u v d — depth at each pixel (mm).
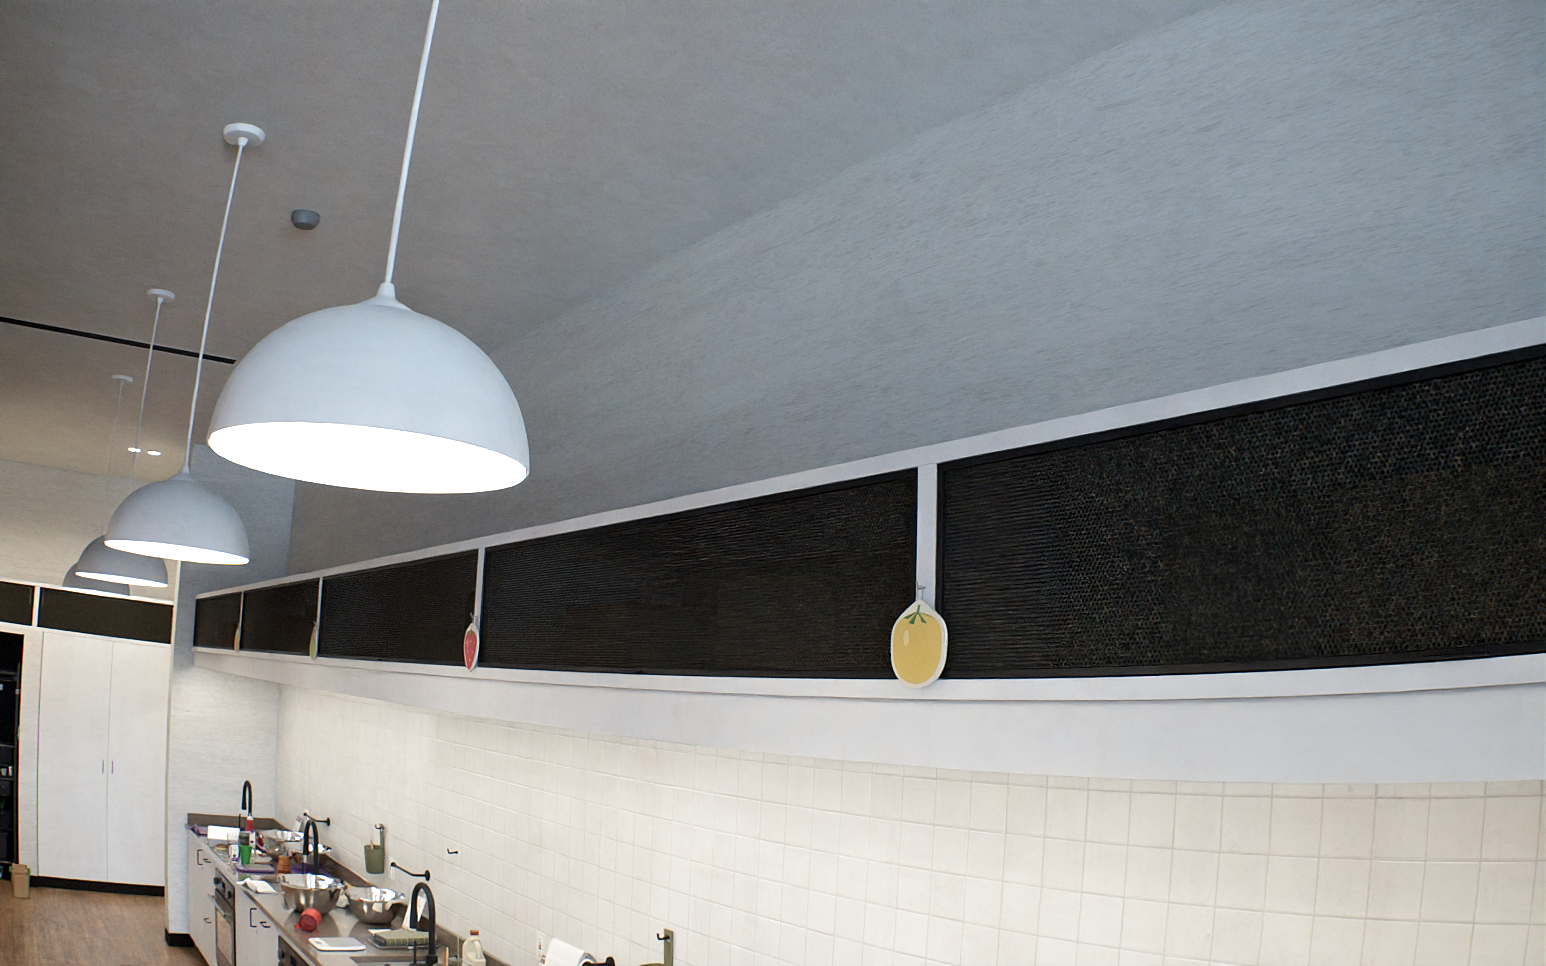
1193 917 1879
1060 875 2158
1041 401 2413
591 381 4137
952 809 2436
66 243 3644
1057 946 2123
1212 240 2084
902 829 2550
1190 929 1878
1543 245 1484
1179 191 2163
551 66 2589
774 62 2546
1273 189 1970
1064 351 2377
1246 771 1227
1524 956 1318
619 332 4018
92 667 7988
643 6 2327
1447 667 1014
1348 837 1655
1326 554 1172
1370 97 1791
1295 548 1209
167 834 6784
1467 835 1466
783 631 1973
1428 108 1683
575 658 2567
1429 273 1676
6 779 7466
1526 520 964
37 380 5655
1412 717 1058
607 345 4078
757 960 2889
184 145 2939
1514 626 962
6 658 8093
